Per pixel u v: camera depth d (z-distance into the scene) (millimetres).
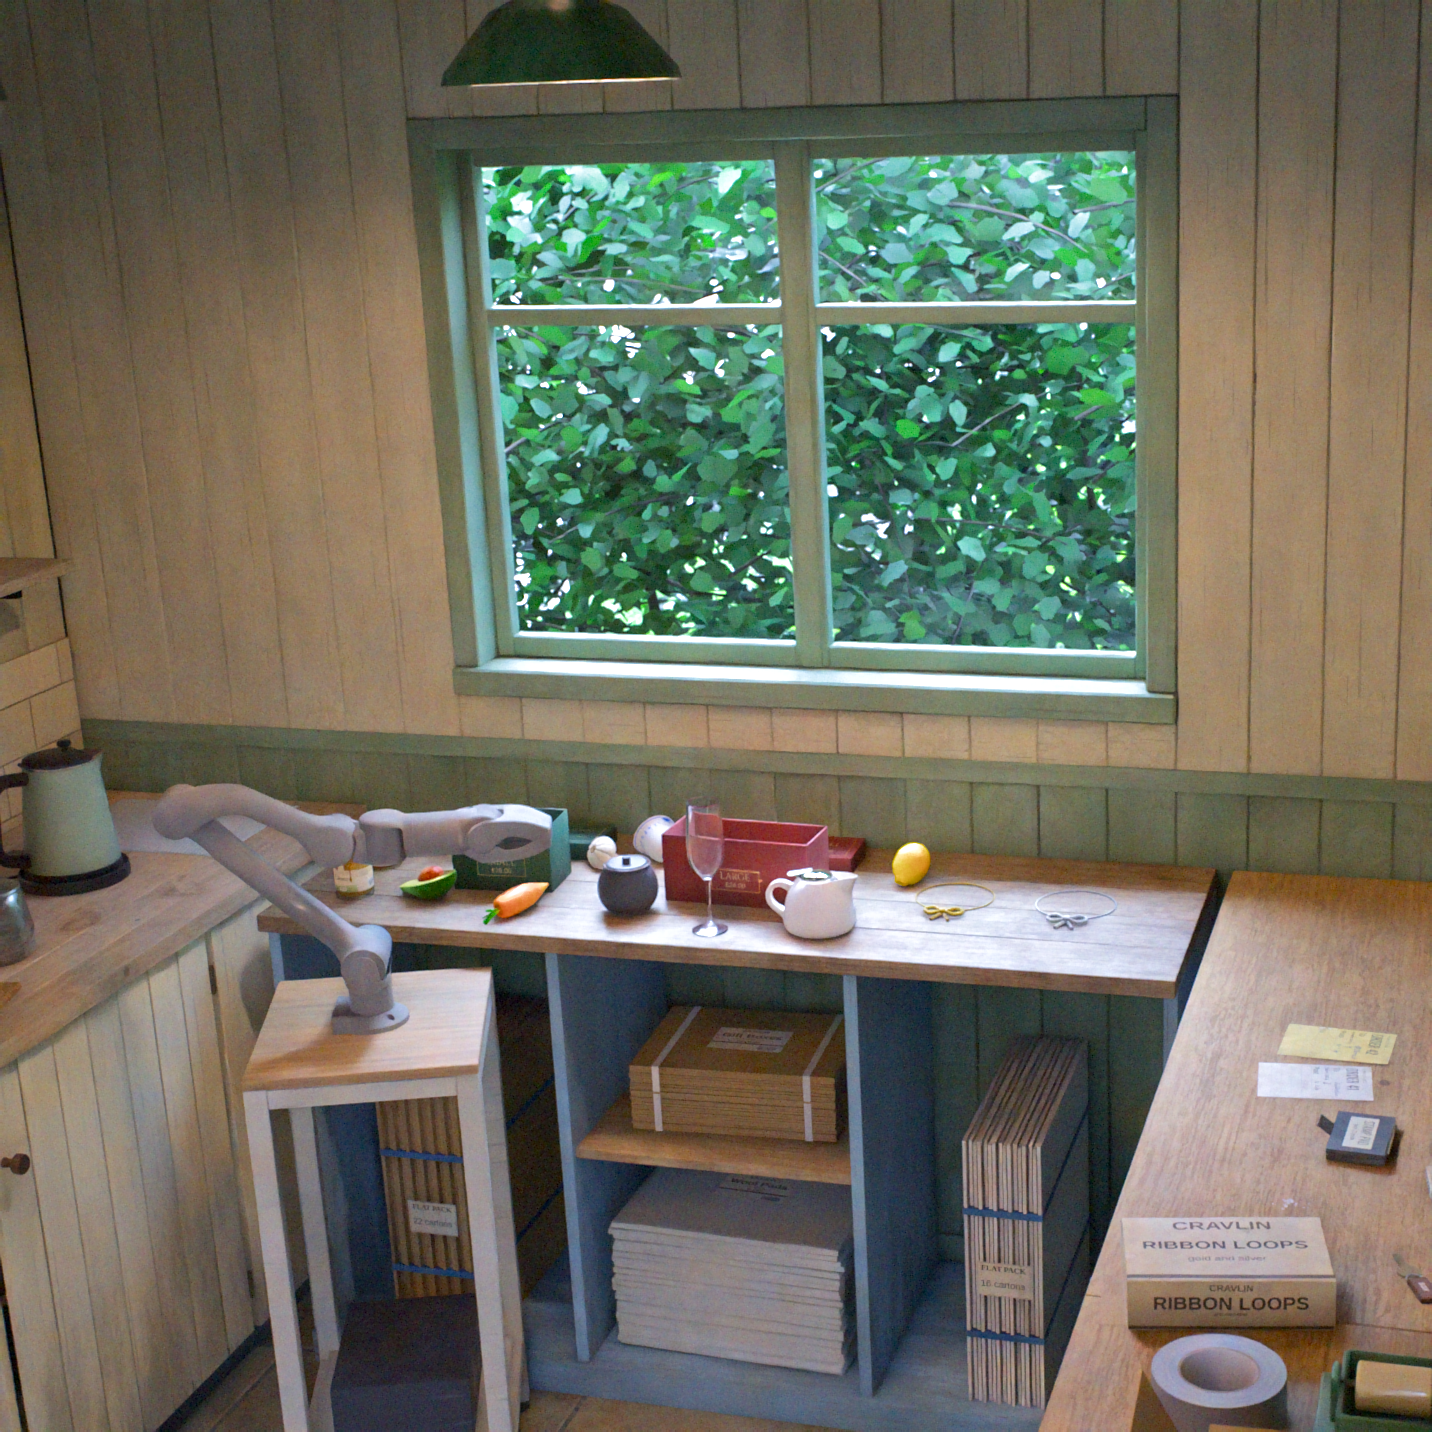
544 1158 4106
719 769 3978
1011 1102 3695
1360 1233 2593
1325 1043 3094
